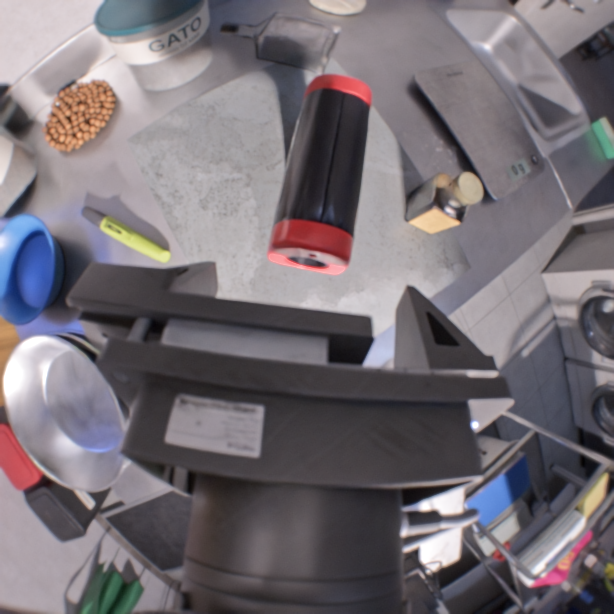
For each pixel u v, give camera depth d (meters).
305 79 0.327
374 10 0.336
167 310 0.071
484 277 0.366
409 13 0.344
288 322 0.073
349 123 0.154
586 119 0.405
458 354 0.104
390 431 0.060
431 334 0.110
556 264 1.344
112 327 0.077
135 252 0.311
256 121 0.322
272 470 0.052
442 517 0.080
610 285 0.912
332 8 0.317
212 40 0.309
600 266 0.988
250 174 0.323
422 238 0.351
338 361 0.082
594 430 1.290
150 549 1.121
